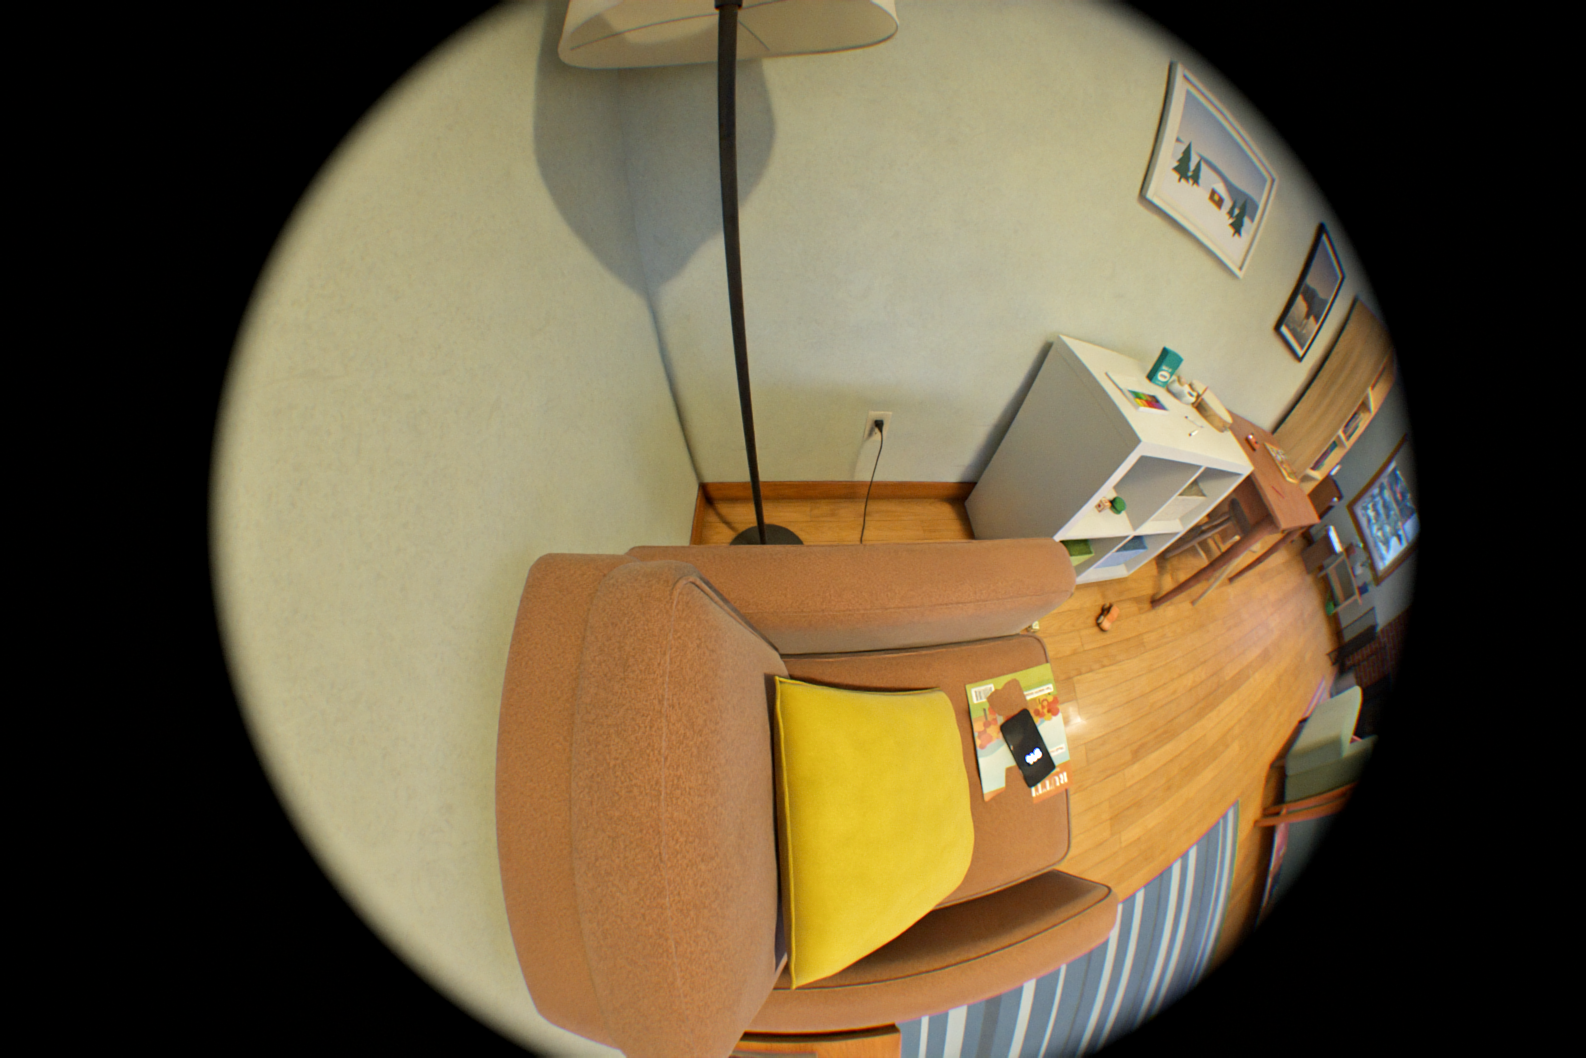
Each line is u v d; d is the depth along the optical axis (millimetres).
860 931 202
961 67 253
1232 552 716
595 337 482
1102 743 843
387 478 149
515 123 135
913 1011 149
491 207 180
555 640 264
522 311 294
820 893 224
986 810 457
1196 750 736
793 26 179
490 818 182
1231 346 615
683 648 250
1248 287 405
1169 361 604
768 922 207
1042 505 880
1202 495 772
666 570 271
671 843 167
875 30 154
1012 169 427
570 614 279
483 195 160
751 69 281
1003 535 1089
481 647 253
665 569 272
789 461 1184
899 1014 148
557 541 420
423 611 184
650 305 690
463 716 203
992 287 676
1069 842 409
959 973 191
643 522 744
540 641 262
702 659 259
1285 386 632
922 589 528
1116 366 688
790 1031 132
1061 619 1109
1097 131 282
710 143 407
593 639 234
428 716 160
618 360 579
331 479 91
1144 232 447
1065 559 564
